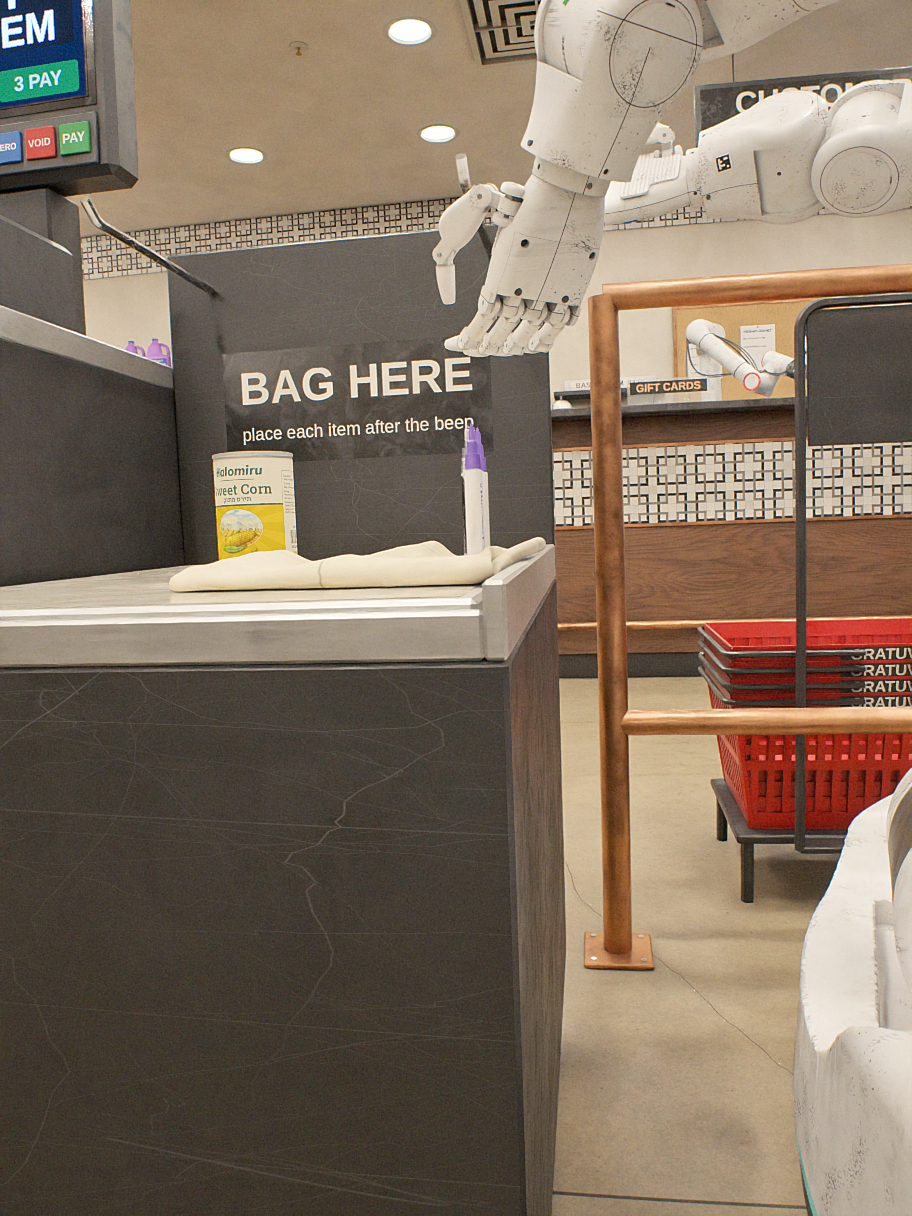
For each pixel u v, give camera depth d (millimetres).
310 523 1084
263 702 445
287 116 4341
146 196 5287
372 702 437
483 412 1039
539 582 704
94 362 919
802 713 1188
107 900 470
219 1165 475
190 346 1086
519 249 595
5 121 1018
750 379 3655
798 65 3995
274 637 441
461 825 436
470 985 443
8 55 1007
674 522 3394
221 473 796
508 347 682
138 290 5933
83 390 897
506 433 1038
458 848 437
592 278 5477
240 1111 470
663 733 1218
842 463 3279
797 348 1260
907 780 651
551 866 782
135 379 1007
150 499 1033
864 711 1177
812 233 5256
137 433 1006
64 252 999
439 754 434
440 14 3505
